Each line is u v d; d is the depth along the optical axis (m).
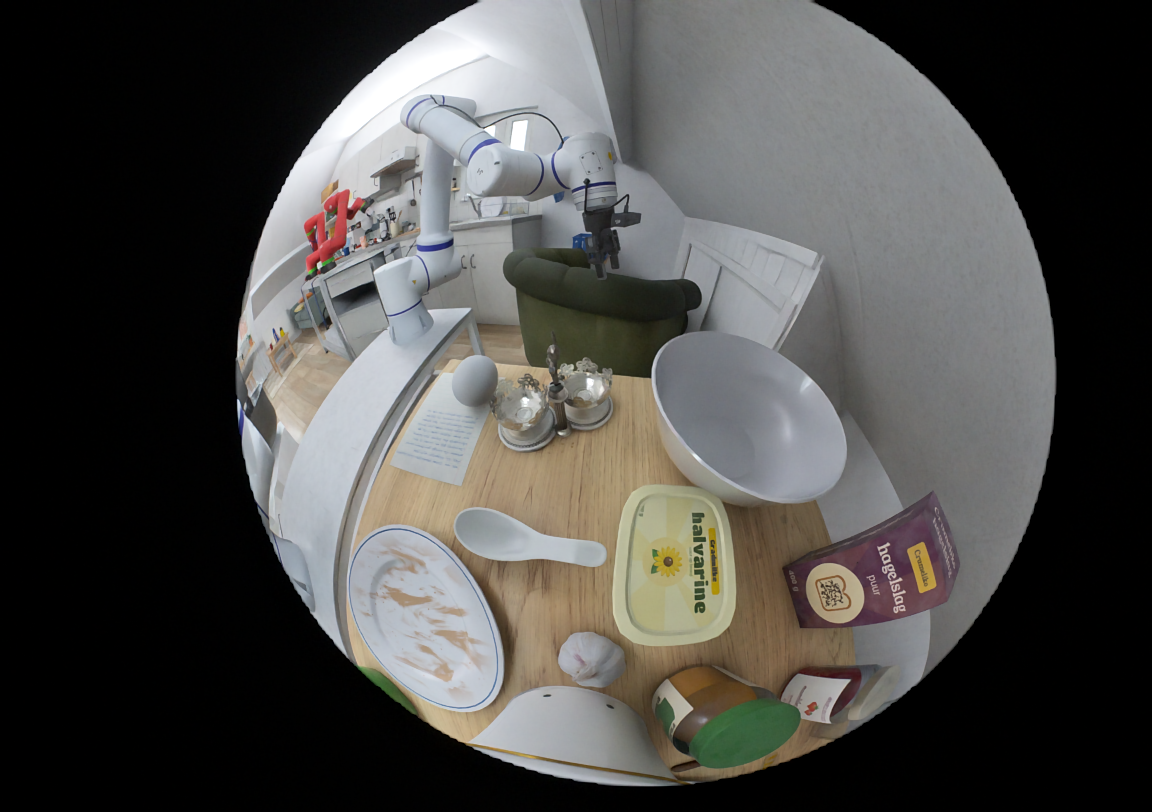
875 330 0.351
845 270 0.348
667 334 1.099
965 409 0.119
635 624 0.090
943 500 0.173
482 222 1.058
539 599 0.121
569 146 0.284
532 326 0.926
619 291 0.701
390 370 0.426
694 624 0.092
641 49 0.152
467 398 0.222
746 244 0.768
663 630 0.088
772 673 0.068
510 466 0.211
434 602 0.076
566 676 0.069
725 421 0.315
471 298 1.432
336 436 0.212
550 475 0.217
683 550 0.135
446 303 1.415
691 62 0.149
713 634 0.084
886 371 0.370
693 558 0.130
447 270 0.608
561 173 0.327
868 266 0.266
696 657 0.095
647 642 0.079
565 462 0.232
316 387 0.576
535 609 0.113
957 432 0.142
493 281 1.376
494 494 0.183
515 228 1.191
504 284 1.407
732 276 0.945
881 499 0.518
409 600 0.062
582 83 0.472
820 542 0.185
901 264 0.180
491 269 1.312
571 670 0.063
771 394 0.307
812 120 0.130
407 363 0.467
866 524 0.544
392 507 0.122
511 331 1.655
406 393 0.418
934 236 0.090
